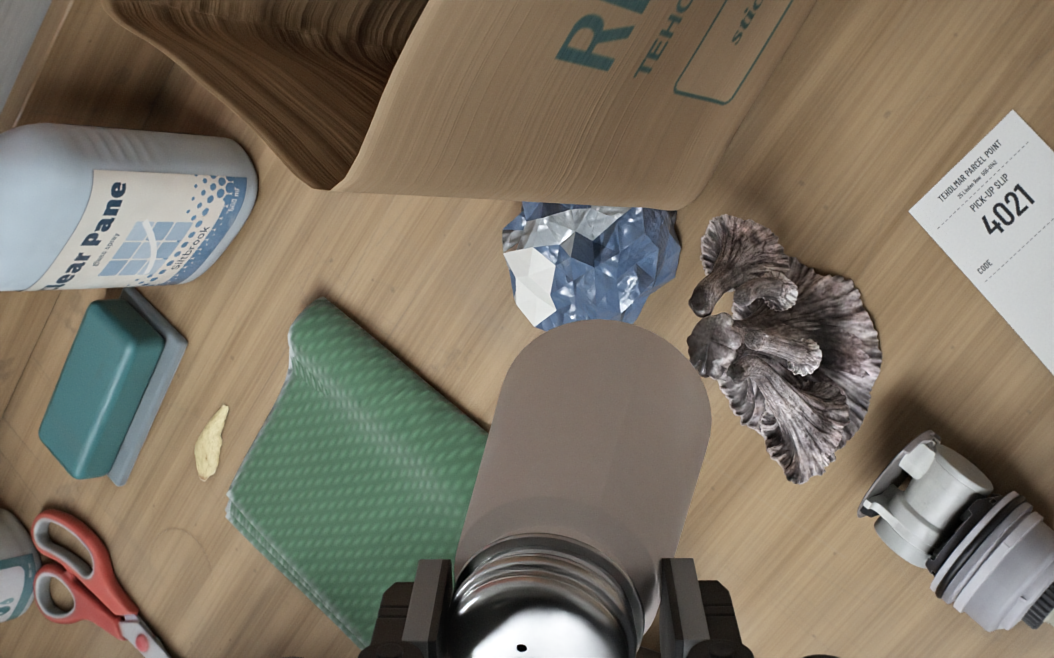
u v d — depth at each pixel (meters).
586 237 0.550
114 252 0.640
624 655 0.250
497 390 0.621
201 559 0.739
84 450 0.733
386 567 0.658
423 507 0.640
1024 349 0.489
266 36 0.471
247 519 0.709
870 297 0.521
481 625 0.250
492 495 0.276
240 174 0.679
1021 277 0.487
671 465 0.295
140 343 0.711
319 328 0.655
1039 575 0.451
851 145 0.521
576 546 0.256
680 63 0.466
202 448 0.724
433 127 0.373
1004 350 0.493
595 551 0.256
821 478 0.537
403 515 0.649
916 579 0.517
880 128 0.514
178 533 0.748
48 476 0.812
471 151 0.395
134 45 0.692
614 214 0.539
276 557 0.700
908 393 0.515
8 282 0.609
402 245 0.646
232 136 0.705
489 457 0.297
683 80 0.476
